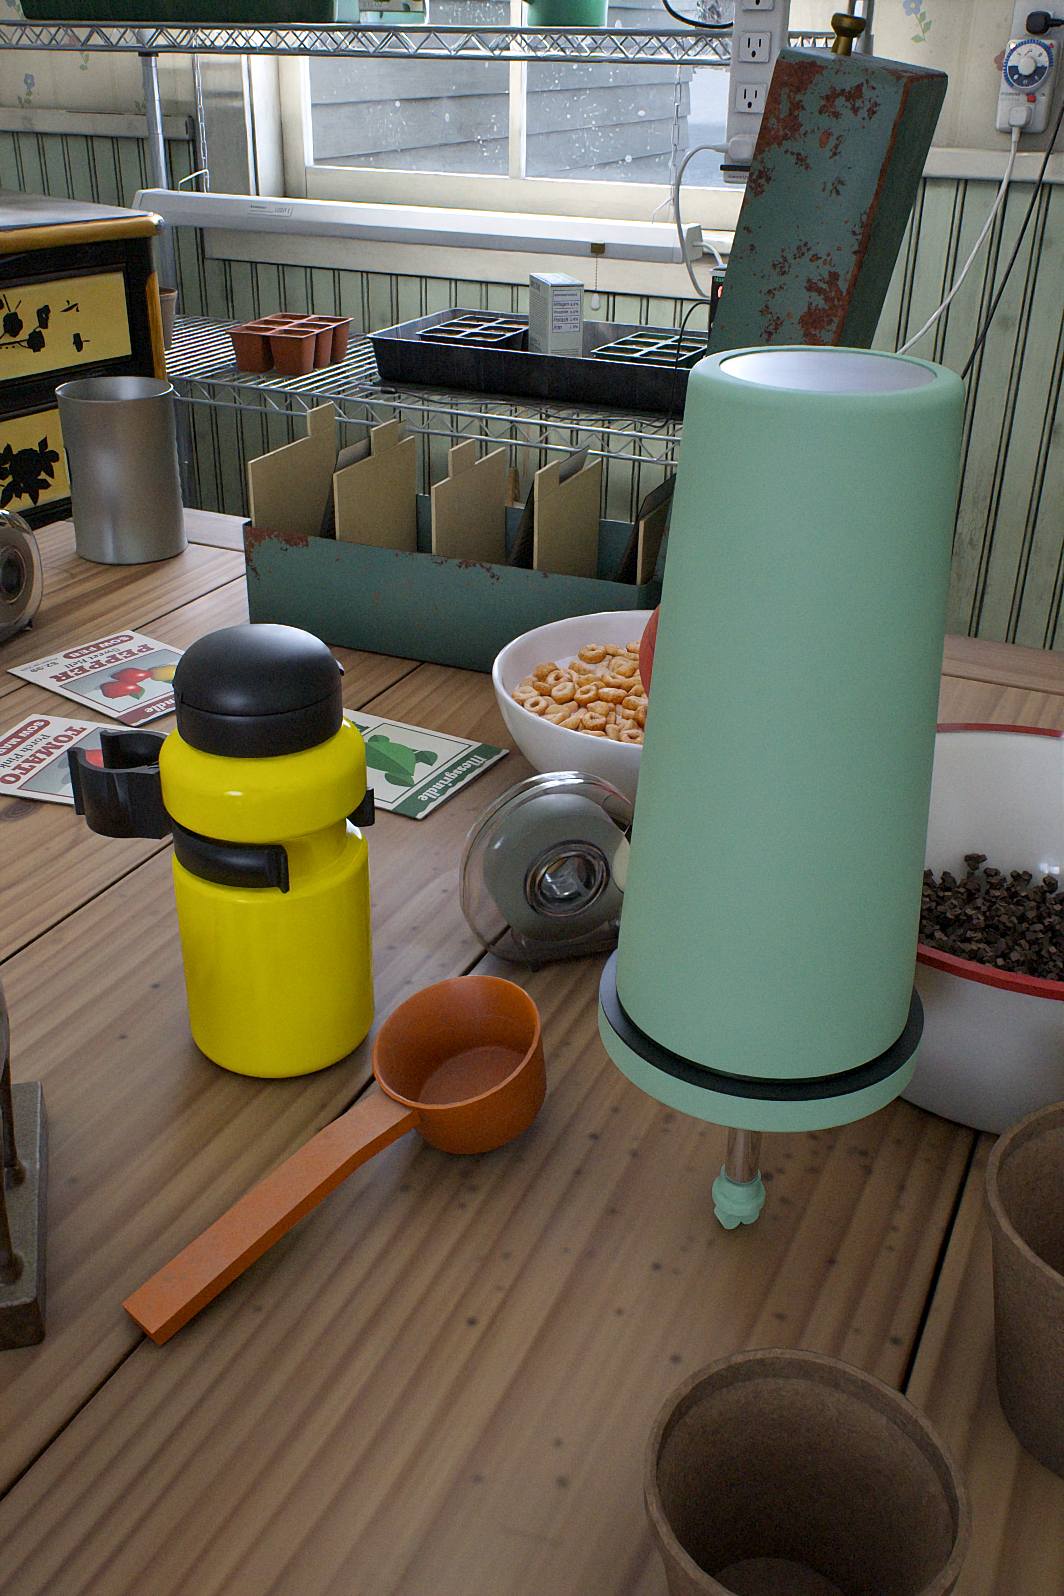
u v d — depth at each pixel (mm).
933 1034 464
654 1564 347
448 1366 398
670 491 796
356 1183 461
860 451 308
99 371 1557
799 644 326
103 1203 451
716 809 349
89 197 2676
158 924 592
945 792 585
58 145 2658
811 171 646
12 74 2648
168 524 992
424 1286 423
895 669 332
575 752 619
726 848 351
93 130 2598
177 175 2580
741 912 356
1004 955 541
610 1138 481
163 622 893
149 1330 399
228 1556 348
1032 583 2238
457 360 2048
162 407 960
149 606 917
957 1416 386
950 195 2064
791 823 343
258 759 453
